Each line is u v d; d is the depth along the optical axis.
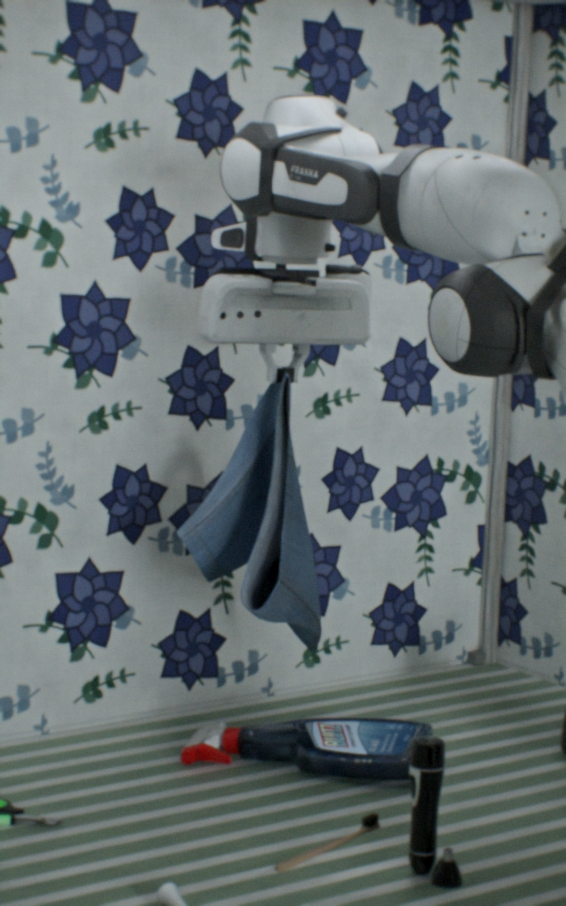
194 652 2.502
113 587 2.414
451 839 2.083
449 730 2.466
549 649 2.702
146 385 2.395
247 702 2.554
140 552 2.429
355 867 1.993
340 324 2.246
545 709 2.573
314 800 2.188
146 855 2.004
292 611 2.251
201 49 2.365
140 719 2.463
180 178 2.377
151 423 2.408
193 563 2.479
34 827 2.071
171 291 2.395
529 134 2.663
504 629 2.774
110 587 2.411
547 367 1.755
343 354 2.567
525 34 2.644
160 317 2.392
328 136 2.089
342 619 2.638
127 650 2.441
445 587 2.739
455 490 2.721
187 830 2.080
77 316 2.323
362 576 2.647
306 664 2.614
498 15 2.631
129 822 2.097
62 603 2.374
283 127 2.077
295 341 2.230
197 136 2.382
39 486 2.329
